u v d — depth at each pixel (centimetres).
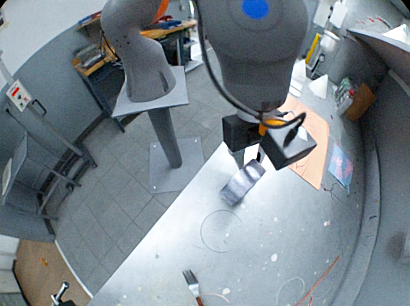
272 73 12.9
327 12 134.2
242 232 29.8
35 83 54.8
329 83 66.8
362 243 21.7
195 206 32.4
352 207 30.7
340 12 23.0
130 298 20.9
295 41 7.7
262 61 10.5
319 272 23.0
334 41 36.5
